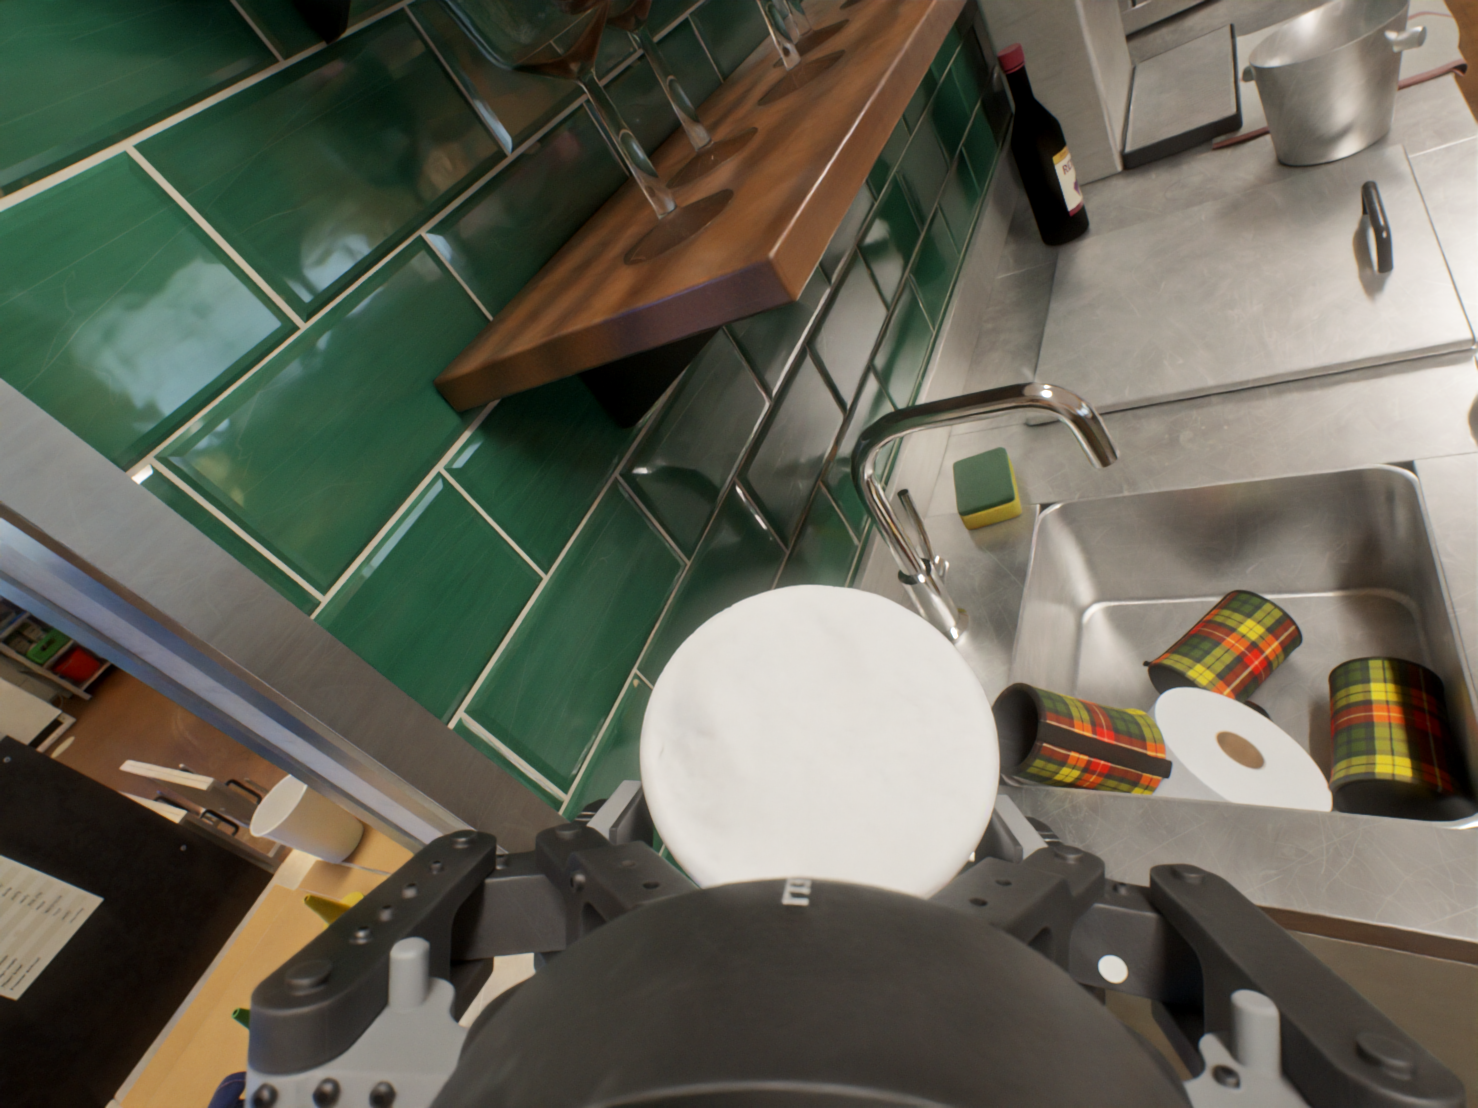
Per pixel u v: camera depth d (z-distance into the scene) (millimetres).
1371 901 488
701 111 660
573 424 536
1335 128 1015
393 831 524
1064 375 986
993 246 1299
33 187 319
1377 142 1029
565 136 558
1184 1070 845
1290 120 1035
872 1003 51
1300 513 761
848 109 410
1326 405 771
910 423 620
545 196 537
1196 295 967
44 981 1756
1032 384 567
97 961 1828
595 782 516
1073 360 999
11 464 300
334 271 412
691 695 182
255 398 374
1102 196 1299
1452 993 508
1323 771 705
